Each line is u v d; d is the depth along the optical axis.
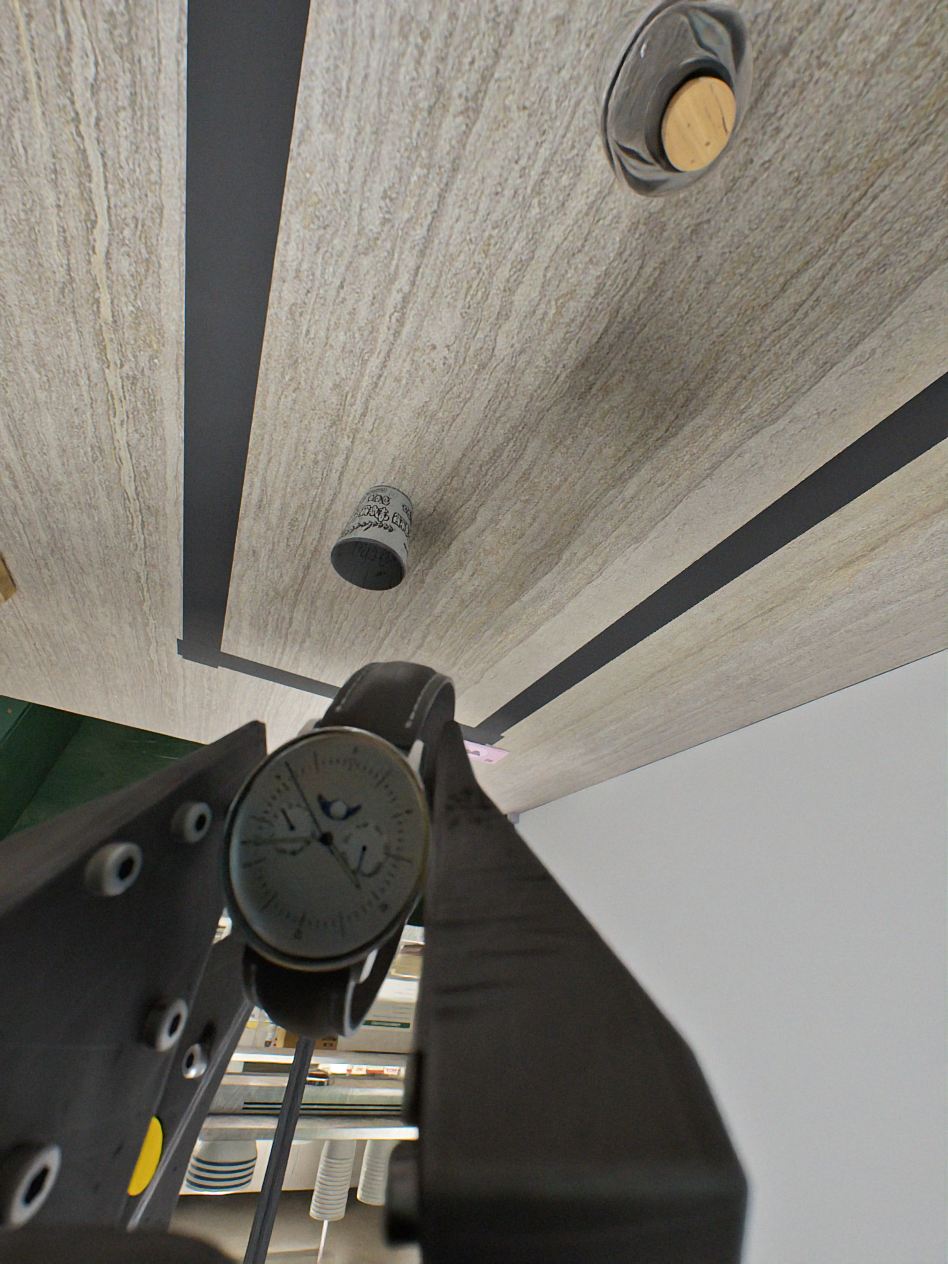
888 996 0.366
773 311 0.224
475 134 0.186
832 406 0.256
